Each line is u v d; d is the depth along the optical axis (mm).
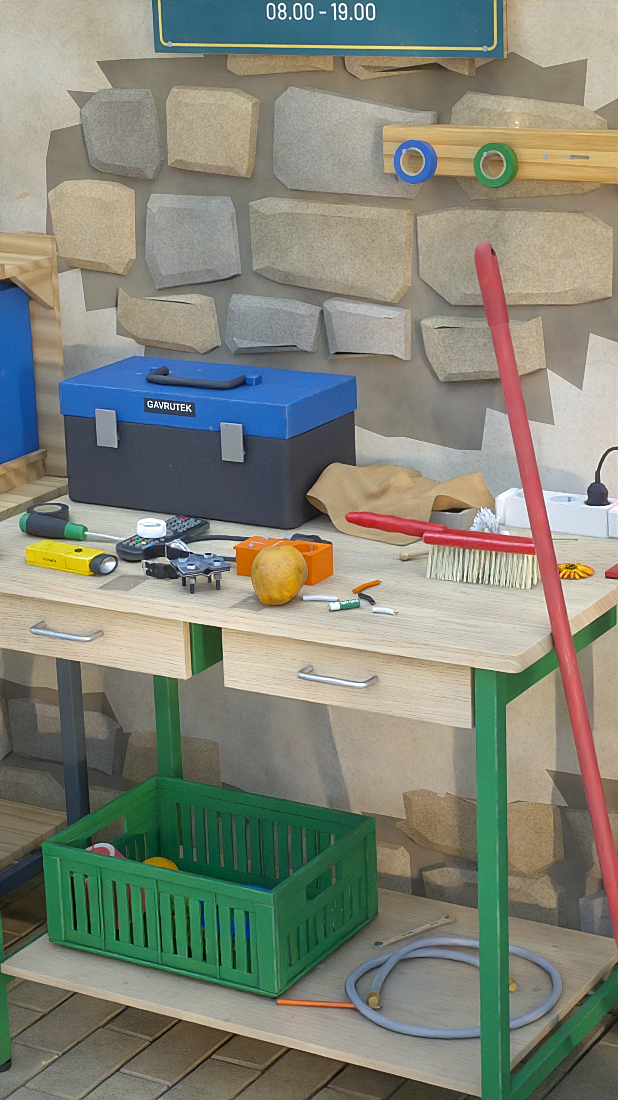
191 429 3420
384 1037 3226
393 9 3418
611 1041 3552
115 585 3159
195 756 4000
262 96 3616
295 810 3587
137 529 3303
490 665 2856
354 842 3474
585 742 2922
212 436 3403
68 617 3216
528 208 3437
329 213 3593
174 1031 3628
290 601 3066
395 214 3538
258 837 3638
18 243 3707
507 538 3097
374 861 3539
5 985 3502
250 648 3072
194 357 3801
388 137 3474
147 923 3419
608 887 2959
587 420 3466
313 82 3564
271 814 3613
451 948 3477
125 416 3473
